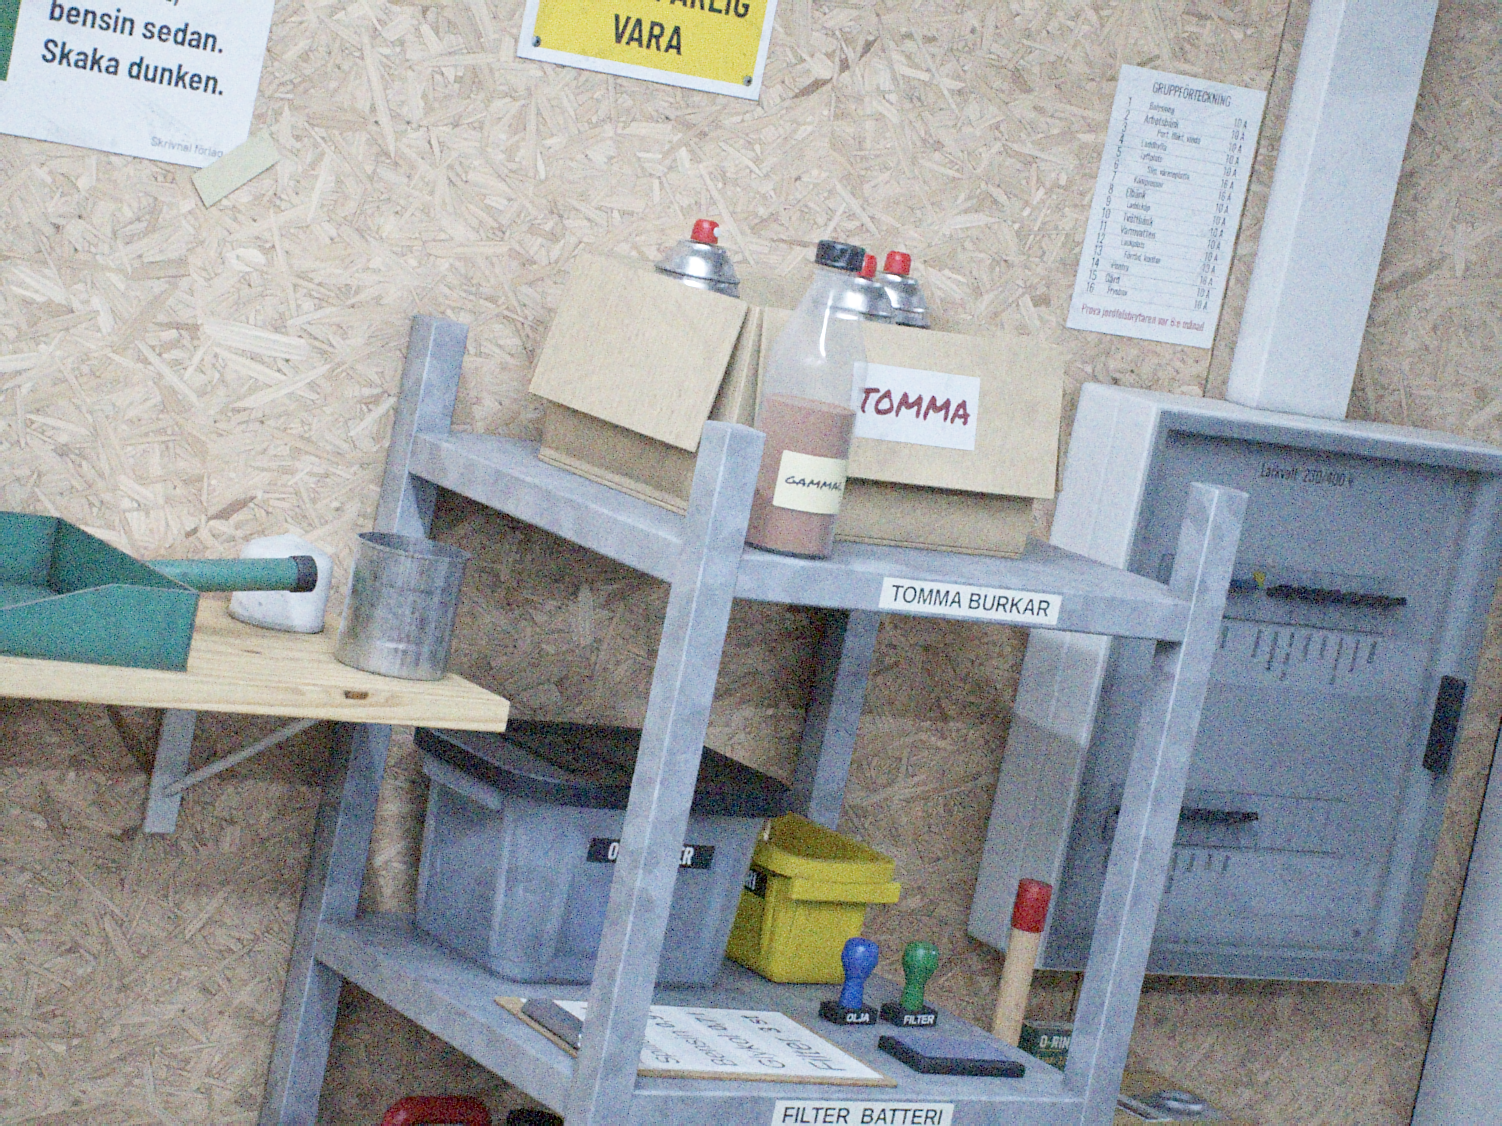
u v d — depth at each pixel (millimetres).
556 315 2977
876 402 2872
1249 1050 3664
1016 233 3329
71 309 2900
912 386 2890
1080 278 3372
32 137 2855
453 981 2974
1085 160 3350
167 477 2968
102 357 2921
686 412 2835
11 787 2956
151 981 3052
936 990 3457
